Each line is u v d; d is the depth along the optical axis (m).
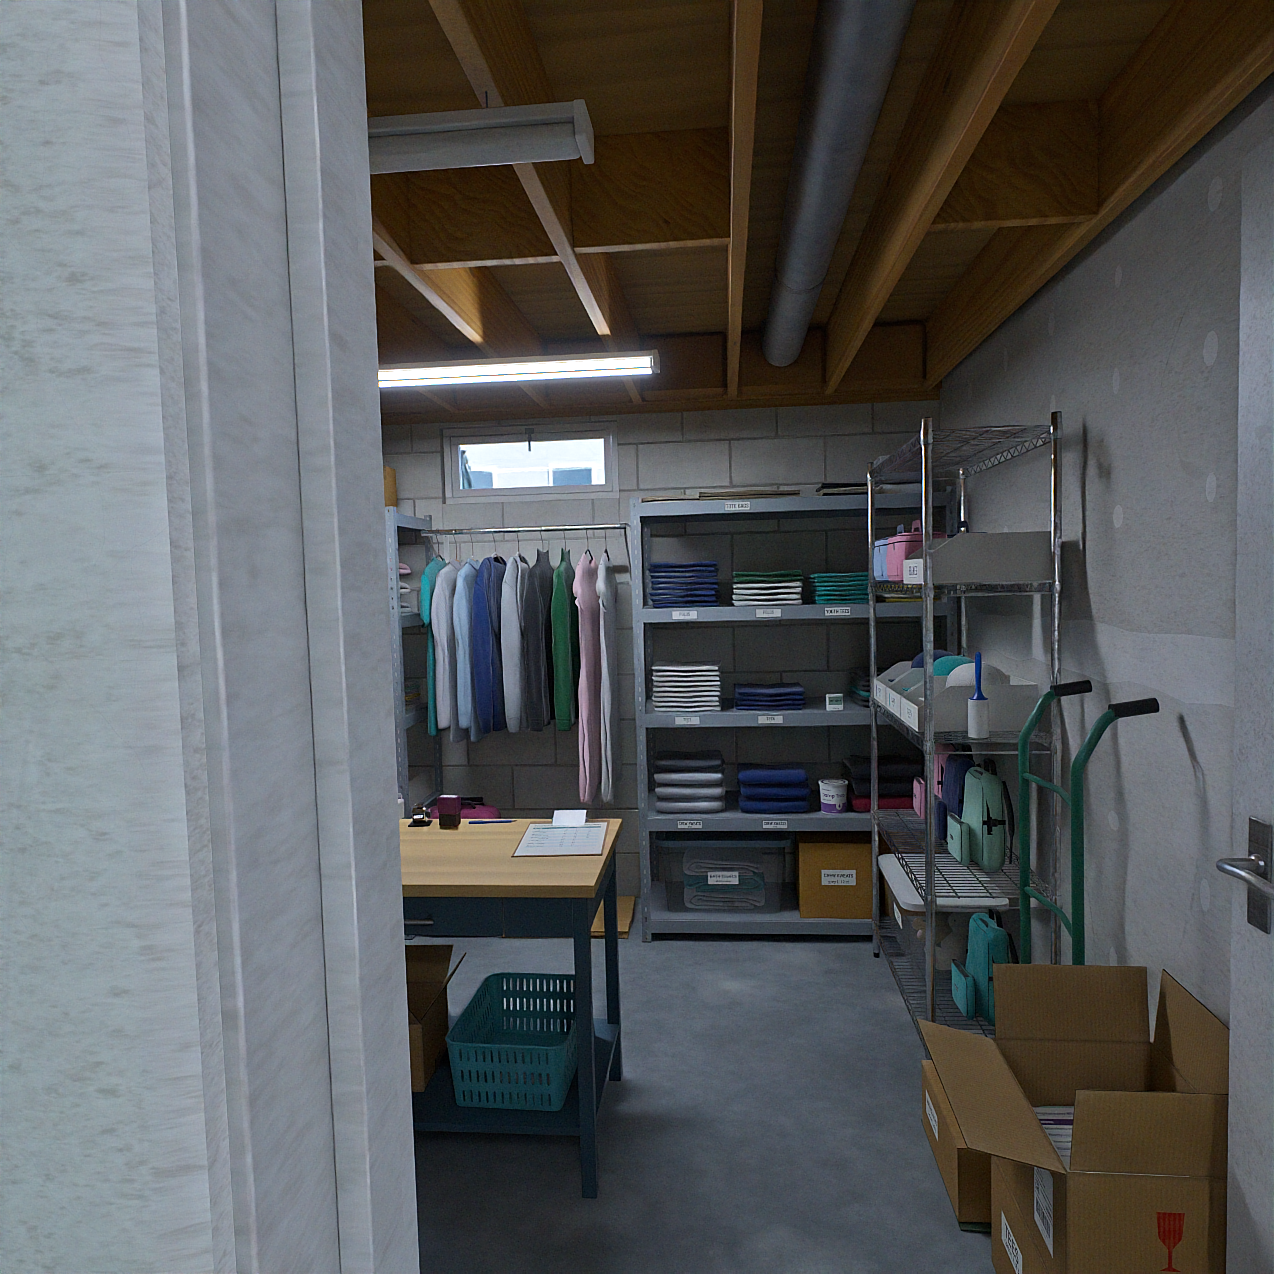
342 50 0.289
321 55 0.273
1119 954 2.089
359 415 0.296
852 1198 1.996
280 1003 0.259
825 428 3.736
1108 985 1.752
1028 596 2.661
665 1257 1.837
